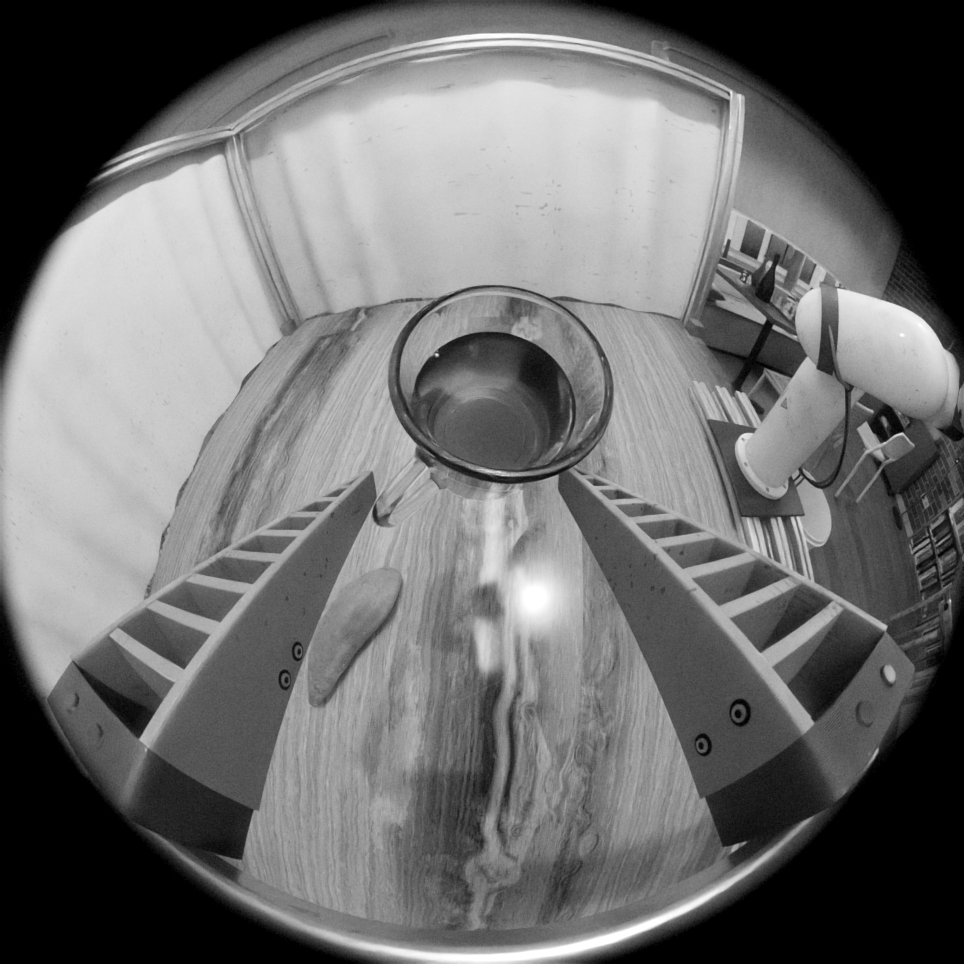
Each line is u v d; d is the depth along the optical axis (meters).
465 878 0.125
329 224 0.513
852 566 0.802
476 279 0.687
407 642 0.305
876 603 0.594
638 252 0.527
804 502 0.797
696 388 0.459
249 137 0.197
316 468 0.438
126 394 0.261
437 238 0.577
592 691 0.265
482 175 0.430
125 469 0.281
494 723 0.253
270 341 0.692
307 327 0.727
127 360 0.245
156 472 0.376
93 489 0.203
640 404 0.476
